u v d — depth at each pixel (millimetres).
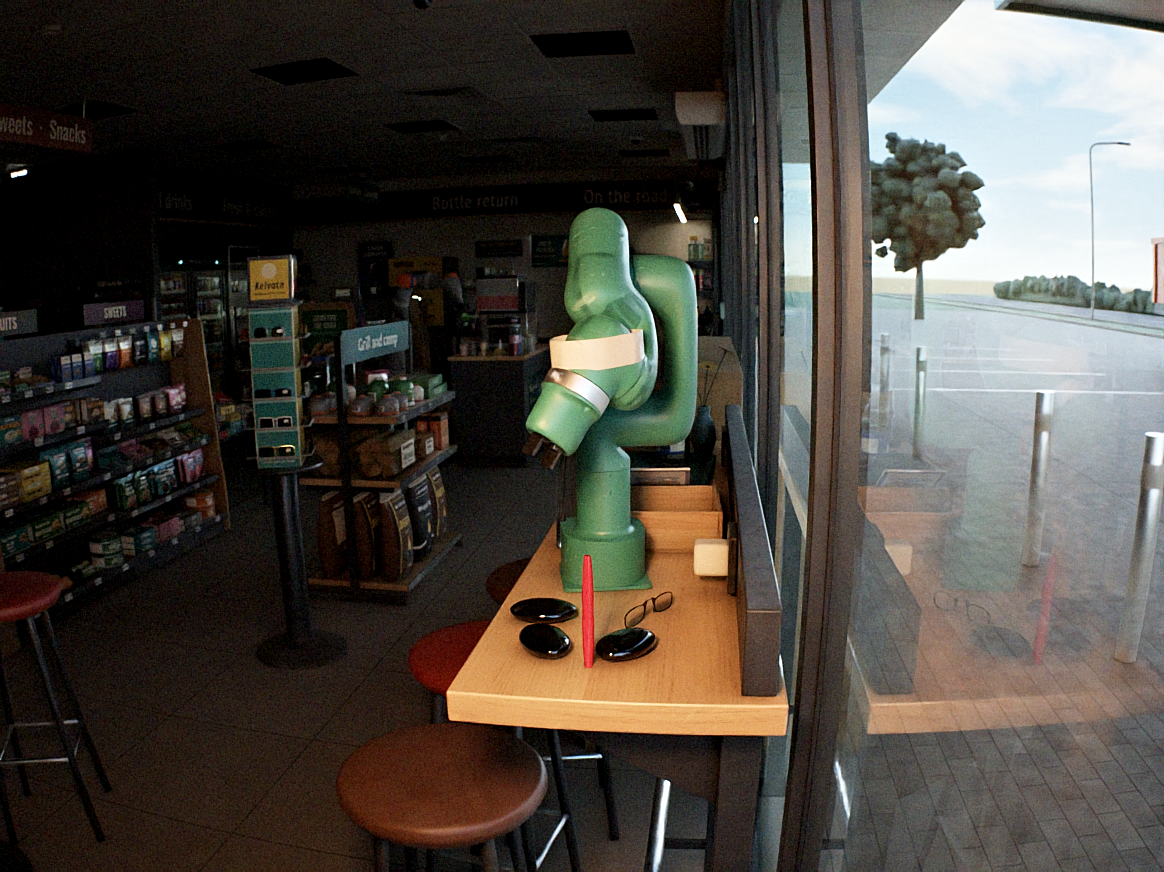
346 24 4198
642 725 922
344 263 11560
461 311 11065
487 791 1241
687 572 1344
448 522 5510
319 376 7440
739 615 1067
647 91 6242
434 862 1788
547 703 934
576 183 10924
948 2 3954
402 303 7061
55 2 3123
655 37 4717
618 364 996
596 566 1266
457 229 11260
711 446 2246
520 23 4398
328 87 5650
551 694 943
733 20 2924
